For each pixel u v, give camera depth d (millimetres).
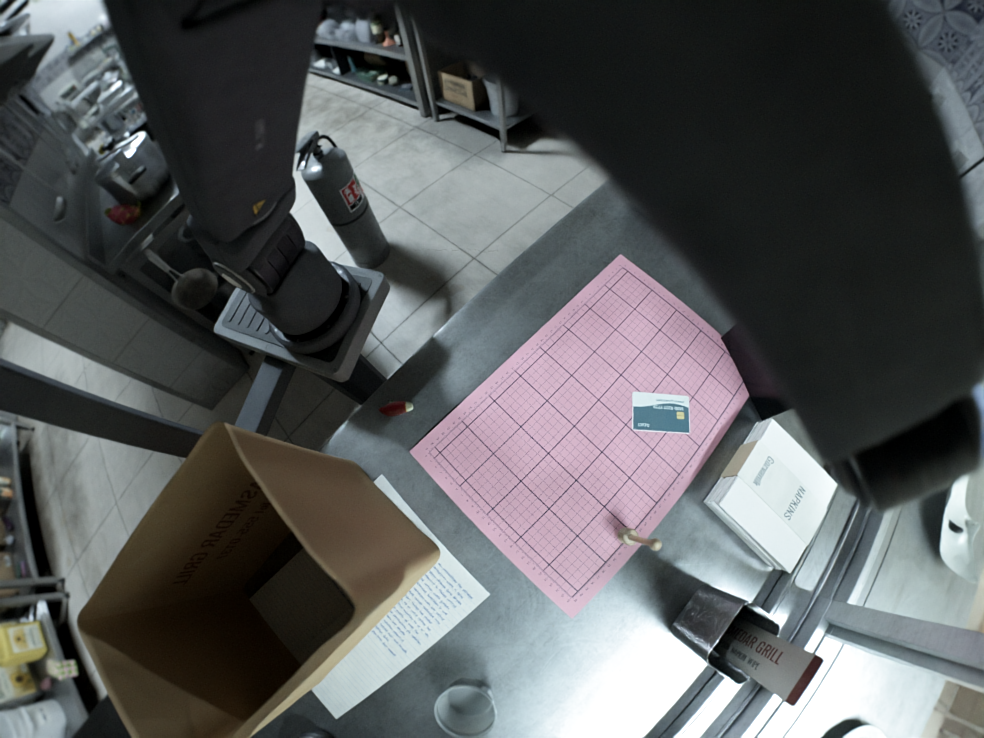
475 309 531
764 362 74
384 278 455
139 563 204
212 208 165
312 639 362
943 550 302
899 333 52
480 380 489
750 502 365
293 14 92
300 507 226
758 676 220
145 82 77
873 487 80
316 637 363
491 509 422
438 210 1808
